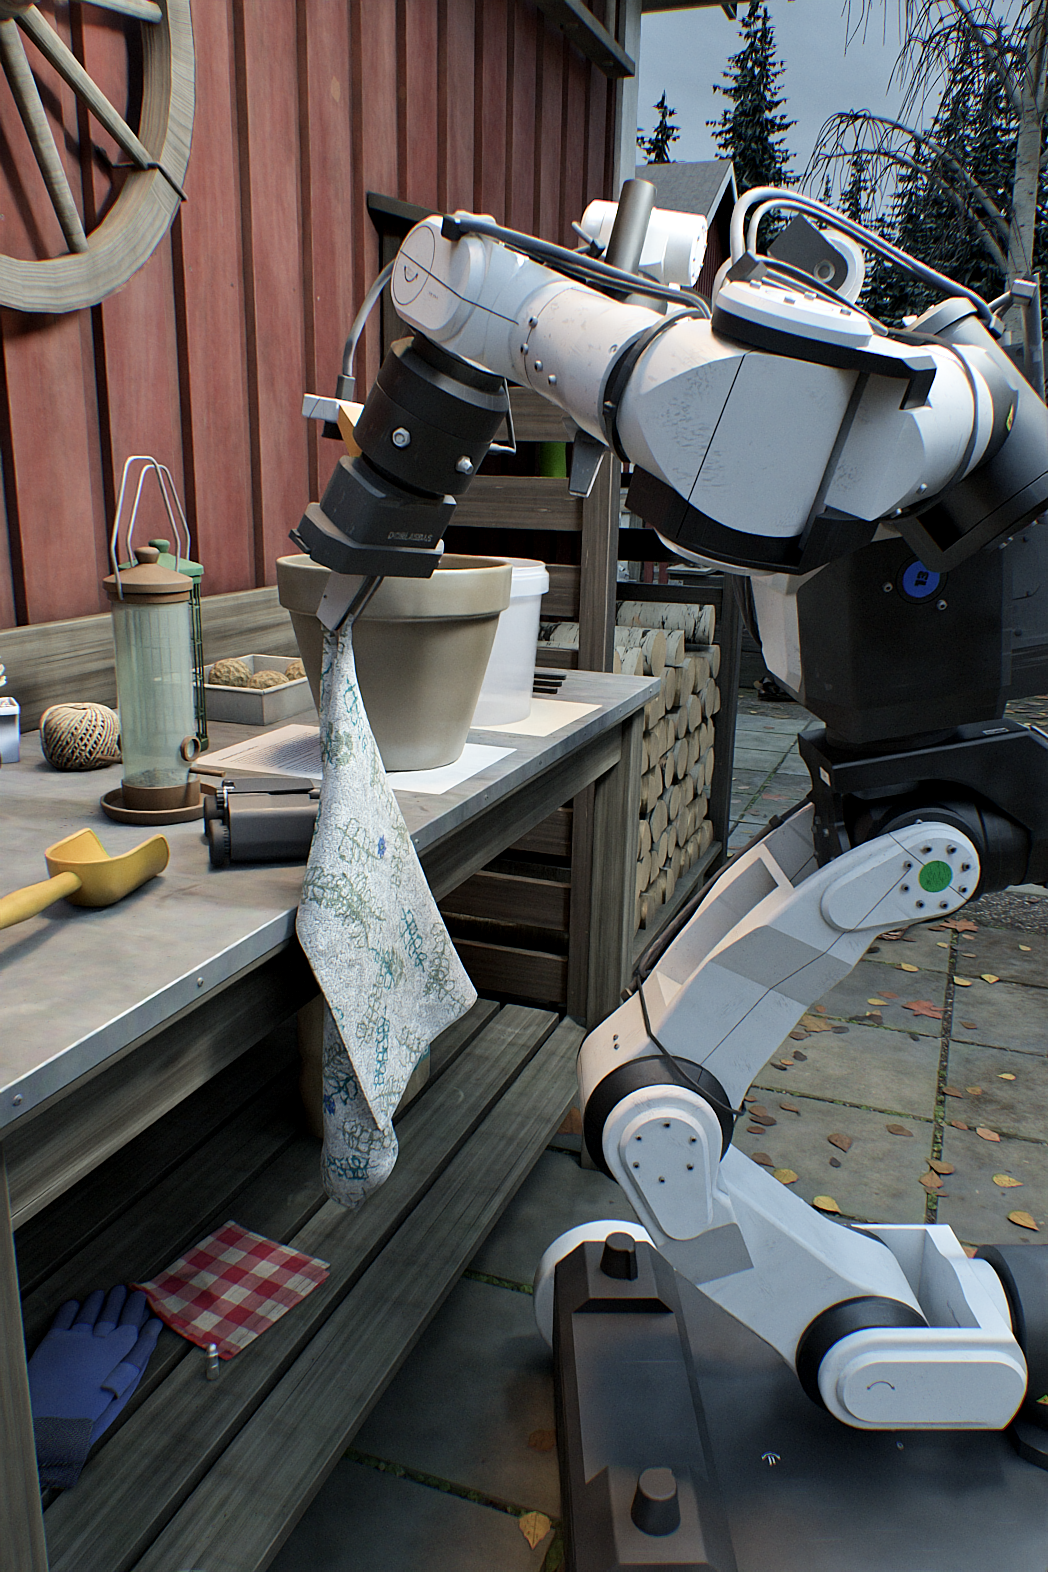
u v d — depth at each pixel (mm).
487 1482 1401
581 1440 1222
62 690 1436
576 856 2214
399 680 1201
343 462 818
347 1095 942
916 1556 1125
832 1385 1182
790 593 990
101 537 1535
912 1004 2664
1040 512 775
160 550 1268
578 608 2118
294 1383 1199
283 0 1741
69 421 1435
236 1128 1647
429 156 2216
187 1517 1046
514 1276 1754
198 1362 1224
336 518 825
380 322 2111
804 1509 1173
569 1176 2000
